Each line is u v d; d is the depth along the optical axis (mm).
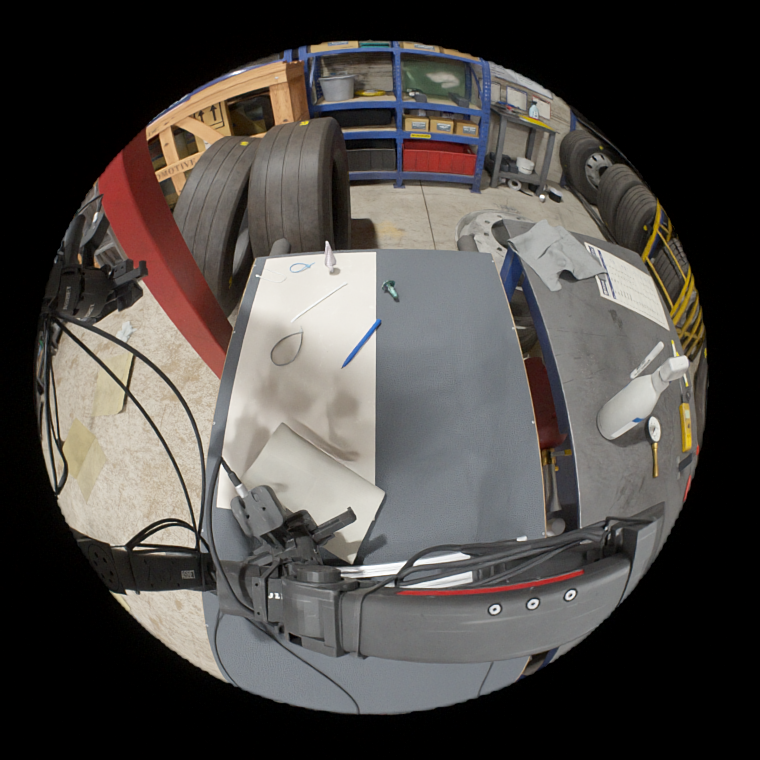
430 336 688
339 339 690
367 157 2166
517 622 111
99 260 1729
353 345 682
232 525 518
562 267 661
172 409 1534
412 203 2260
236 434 600
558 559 212
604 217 1881
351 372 653
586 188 2214
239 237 1903
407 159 2162
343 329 702
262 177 944
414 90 1682
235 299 1604
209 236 1046
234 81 914
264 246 1064
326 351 678
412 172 2260
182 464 1392
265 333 707
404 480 553
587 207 2267
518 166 2282
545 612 105
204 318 740
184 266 621
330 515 485
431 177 2278
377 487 533
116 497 1282
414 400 622
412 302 732
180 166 1465
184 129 1290
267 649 394
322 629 174
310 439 592
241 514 293
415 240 2036
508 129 2161
